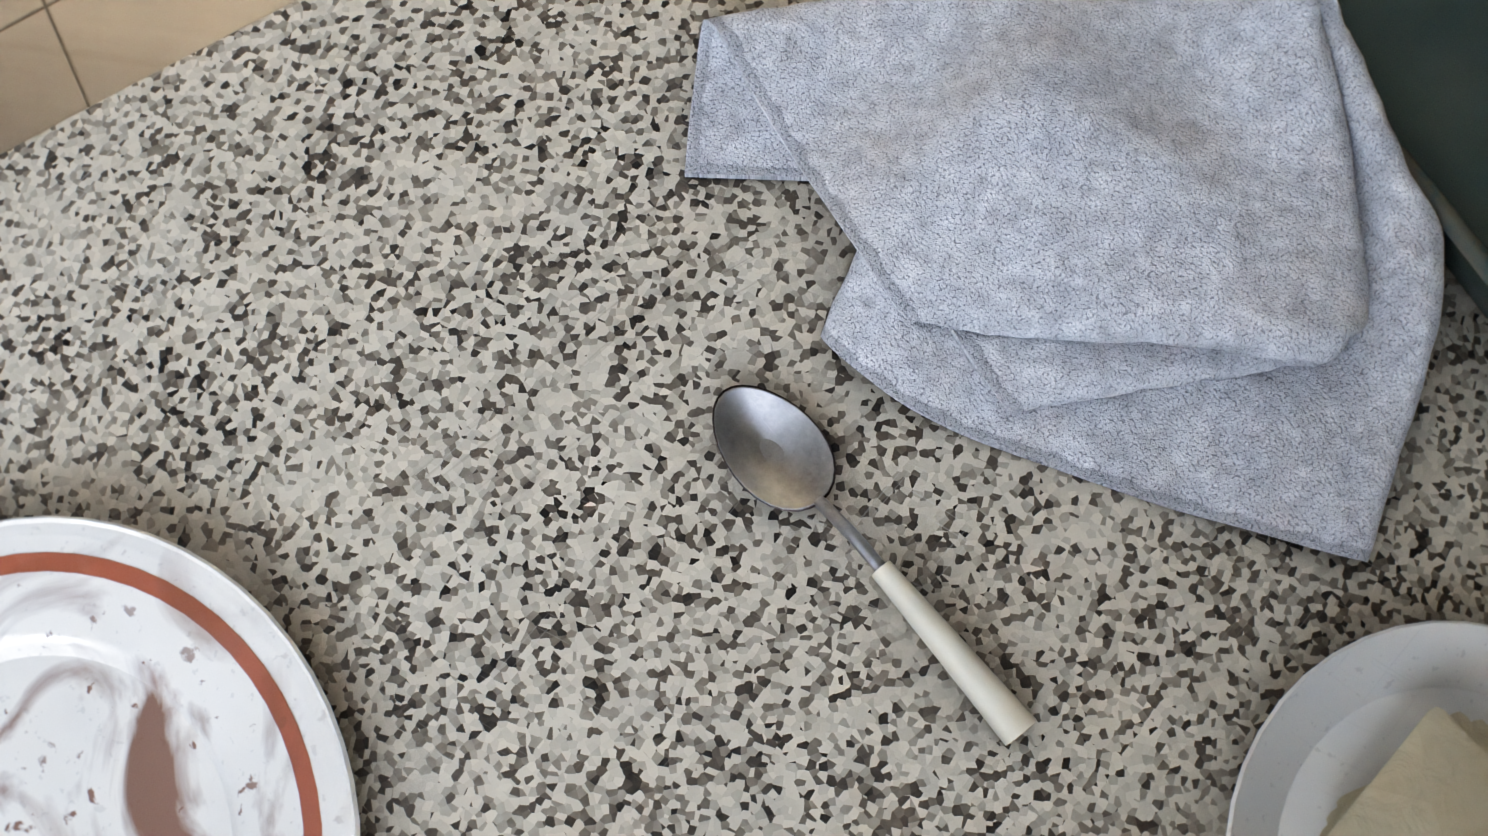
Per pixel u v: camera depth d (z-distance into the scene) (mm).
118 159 535
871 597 490
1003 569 493
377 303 519
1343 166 494
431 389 510
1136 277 489
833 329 507
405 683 483
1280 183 495
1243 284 483
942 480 501
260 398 510
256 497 500
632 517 498
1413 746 450
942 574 492
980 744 477
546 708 481
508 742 478
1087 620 488
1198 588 490
